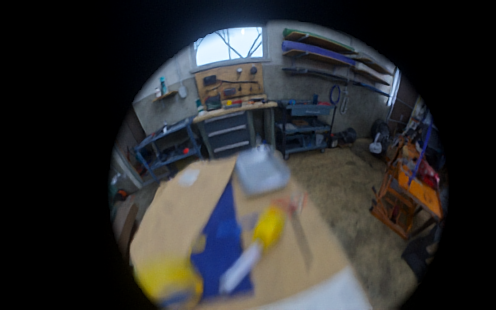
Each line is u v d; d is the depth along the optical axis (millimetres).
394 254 828
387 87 1651
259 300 149
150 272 79
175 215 244
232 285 161
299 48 859
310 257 200
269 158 403
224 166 360
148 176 1778
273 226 183
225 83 1098
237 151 1449
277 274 181
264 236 178
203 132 1128
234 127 1214
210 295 144
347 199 1346
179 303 108
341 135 2123
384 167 1818
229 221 248
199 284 129
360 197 1359
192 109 1186
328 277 172
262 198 295
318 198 1368
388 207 1186
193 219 241
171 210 254
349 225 1118
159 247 179
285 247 215
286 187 318
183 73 802
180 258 174
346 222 1144
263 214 265
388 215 1124
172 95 926
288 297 153
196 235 212
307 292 157
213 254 197
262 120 1693
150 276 75
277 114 1695
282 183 315
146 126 983
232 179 343
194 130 1397
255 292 156
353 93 1694
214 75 966
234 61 933
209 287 153
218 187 304
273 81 1299
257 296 154
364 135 2632
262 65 1090
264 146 1678
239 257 197
